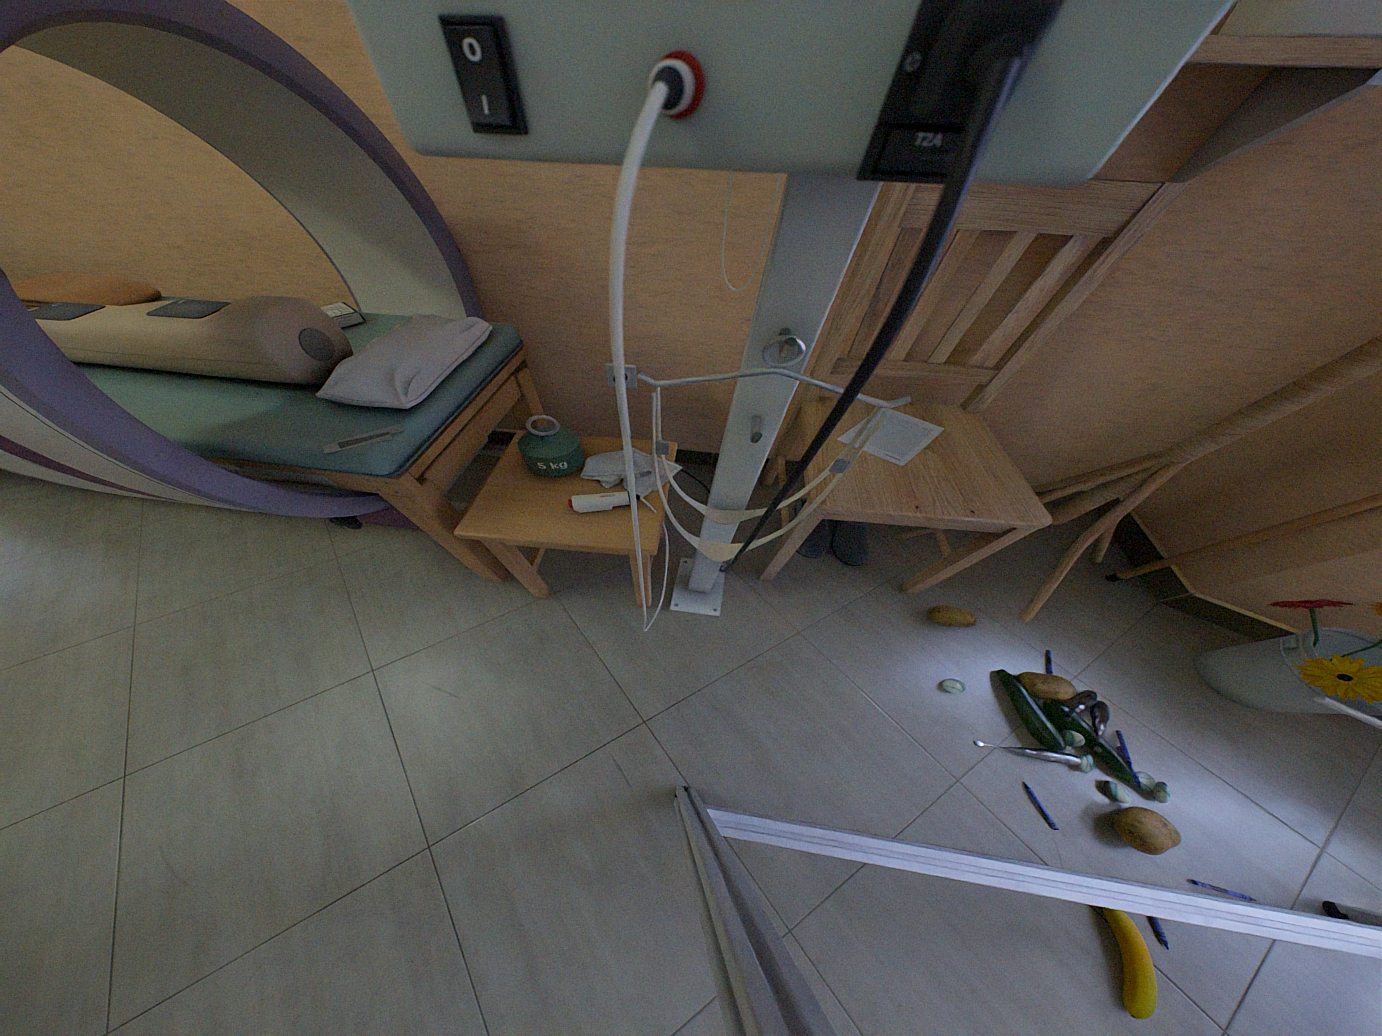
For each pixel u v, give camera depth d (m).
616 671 0.932
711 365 1.030
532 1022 0.591
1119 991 0.622
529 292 0.918
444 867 0.702
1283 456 0.904
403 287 0.885
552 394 1.209
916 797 0.782
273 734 0.834
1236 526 0.958
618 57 0.136
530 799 0.769
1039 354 0.880
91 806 0.750
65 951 0.629
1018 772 0.813
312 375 0.636
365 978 0.617
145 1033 0.579
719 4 0.123
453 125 0.159
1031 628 1.022
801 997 0.187
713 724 0.861
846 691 0.911
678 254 0.798
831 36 0.126
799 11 0.122
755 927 0.253
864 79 0.133
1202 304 0.748
